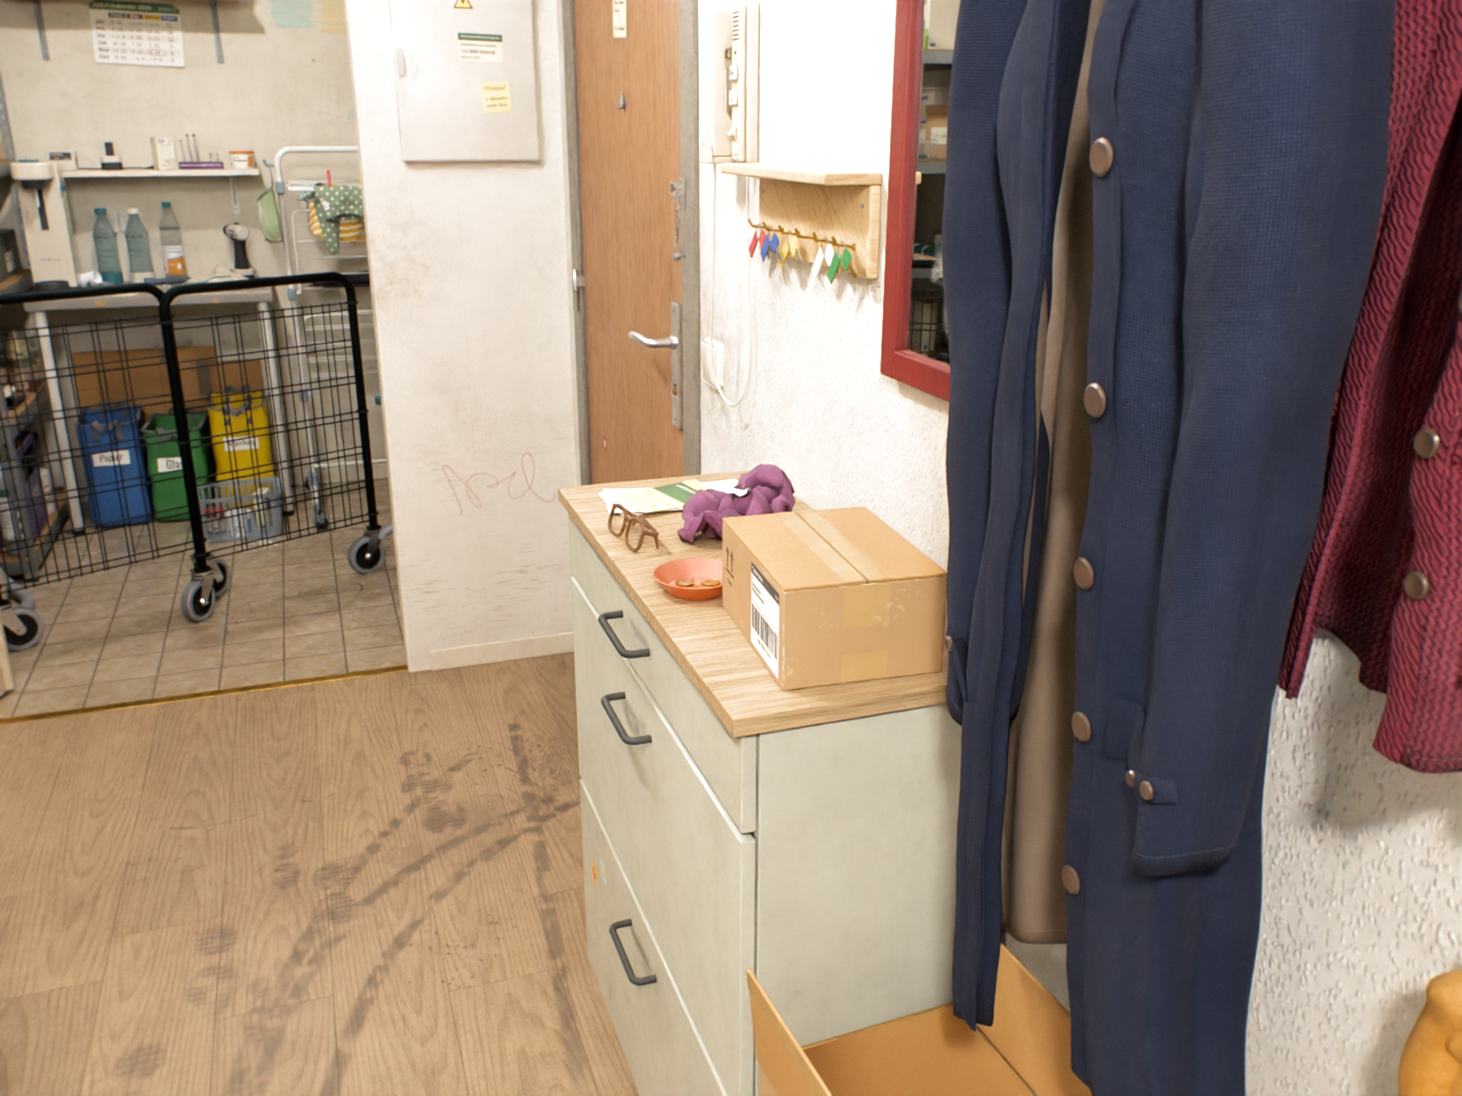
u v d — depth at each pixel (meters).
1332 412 0.738
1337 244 0.617
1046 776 1.023
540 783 2.827
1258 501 0.664
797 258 1.683
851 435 1.614
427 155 2.963
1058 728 1.005
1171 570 0.700
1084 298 0.866
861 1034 1.213
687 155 2.105
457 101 2.948
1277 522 0.672
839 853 1.241
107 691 3.275
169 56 4.502
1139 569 0.762
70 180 4.526
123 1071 1.968
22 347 4.344
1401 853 0.833
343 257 4.543
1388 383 0.779
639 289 2.550
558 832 2.633
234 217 4.745
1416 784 0.815
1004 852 1.109
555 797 2.769
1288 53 0.584
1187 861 0.753
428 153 2.962
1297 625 0.787
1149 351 0.718
